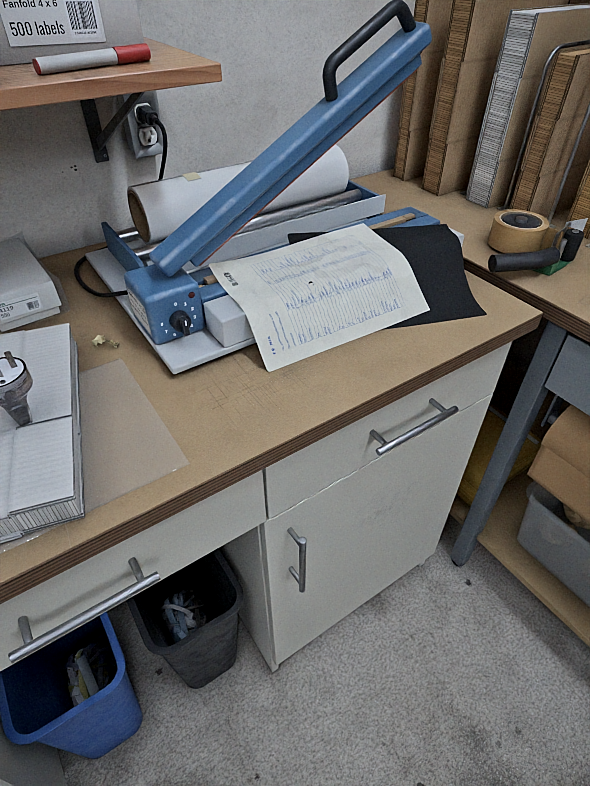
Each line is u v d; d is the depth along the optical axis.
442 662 1.254
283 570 0.880
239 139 1.044
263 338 0.691
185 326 0.674
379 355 0.723
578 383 0.878
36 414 0.571
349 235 0.836
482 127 1.042
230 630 1.065
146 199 0.786
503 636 1.301
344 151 1.210
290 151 0.669
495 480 1.158
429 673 1.235
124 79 0.531
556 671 1.240
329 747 1.122
